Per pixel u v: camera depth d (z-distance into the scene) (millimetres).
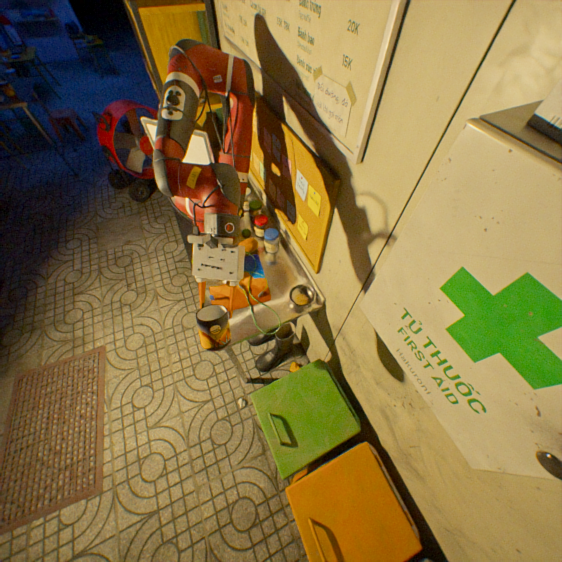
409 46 373
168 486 1350
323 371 1134
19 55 3476
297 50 611
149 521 1272
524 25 259
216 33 1148
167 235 2362
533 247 206
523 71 271
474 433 340
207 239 557
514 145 195
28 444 1436
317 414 1038
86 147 3171
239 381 1652
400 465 929
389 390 805
